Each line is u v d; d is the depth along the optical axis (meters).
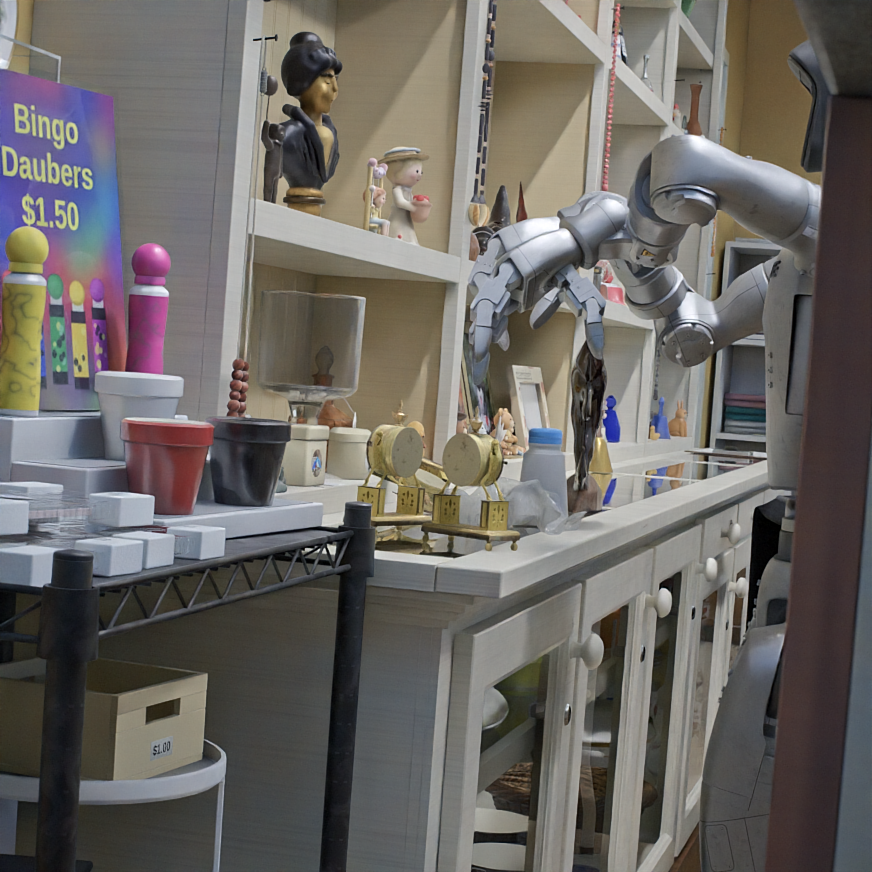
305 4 2.538
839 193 0.535
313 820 1.782
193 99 1.794
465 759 1.792
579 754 2.381
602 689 2.573
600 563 2.532
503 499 1.877
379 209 2.464
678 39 4.681
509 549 1.894
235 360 1.801
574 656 2.261
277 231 1.911
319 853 1.781
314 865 1.783
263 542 1.557
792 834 0.542
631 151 4.325
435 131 2.632
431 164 2.634
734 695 1.922
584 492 2.479
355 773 1.771
